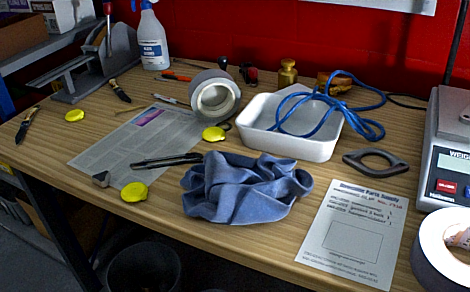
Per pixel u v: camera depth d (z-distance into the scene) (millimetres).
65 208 1686
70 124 864
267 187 574
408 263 487
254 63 1067
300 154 688
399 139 739
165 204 620
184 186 627
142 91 987
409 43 828
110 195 644
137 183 648
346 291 470
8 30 923
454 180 542
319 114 779
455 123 597
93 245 1473
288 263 507
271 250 528
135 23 1186
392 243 519
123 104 931
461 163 551
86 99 971
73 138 810
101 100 959
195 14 1062
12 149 786
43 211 1011
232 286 1462
